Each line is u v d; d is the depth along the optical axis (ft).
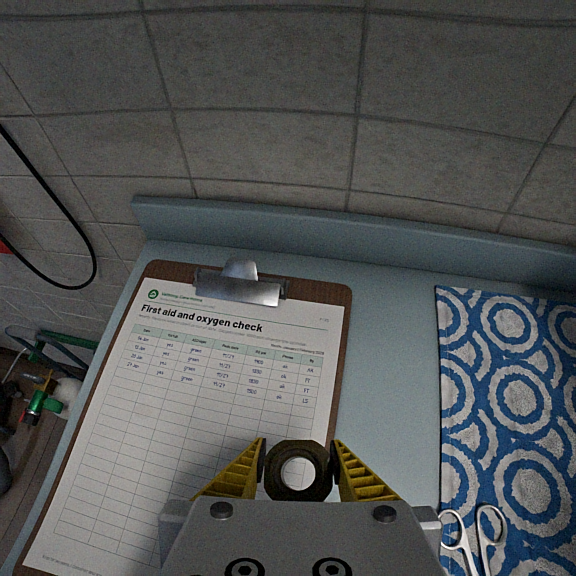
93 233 1.462
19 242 1.642
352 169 0.985
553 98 0.679
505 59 0.639
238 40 0.715
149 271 1.247
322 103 0.824
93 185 1.201
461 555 0.728
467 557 0.714
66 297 2.133
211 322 1.122
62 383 2.610
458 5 0.579
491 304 1.119
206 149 1.004
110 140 1.015
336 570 0.204
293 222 1.135
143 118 0.933
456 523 0.768
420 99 0.762
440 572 0.200
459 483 0.823
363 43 0.681
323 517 0.268
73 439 0.916
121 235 1.441
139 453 0.897
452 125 0.799
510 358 1.008
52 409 2.278
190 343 1.082
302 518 0.267
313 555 0.221
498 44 0.619
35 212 1.396
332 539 0.239
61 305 2.263
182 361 1.049
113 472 0.866
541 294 1.146
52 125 0.984
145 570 0.734
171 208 1.171
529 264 1.076
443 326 1.083
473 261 1.124
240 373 1.026
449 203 1.014
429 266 1.192
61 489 0.837
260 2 0.638
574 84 0.647
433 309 1.133
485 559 0.709
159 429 0.935
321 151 0.949
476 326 1.077
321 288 1.181
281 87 0.804
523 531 0.747
